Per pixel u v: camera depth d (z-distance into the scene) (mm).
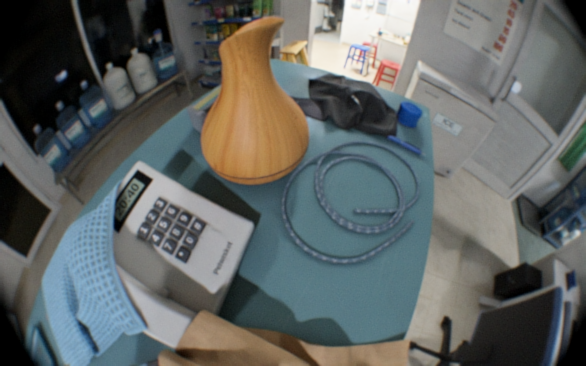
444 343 677
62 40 473
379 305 193
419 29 1077
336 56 3265
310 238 248
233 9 1521
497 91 985
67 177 1035
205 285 179
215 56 1903
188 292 168
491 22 616
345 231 255
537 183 1093
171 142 348
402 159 343
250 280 210
